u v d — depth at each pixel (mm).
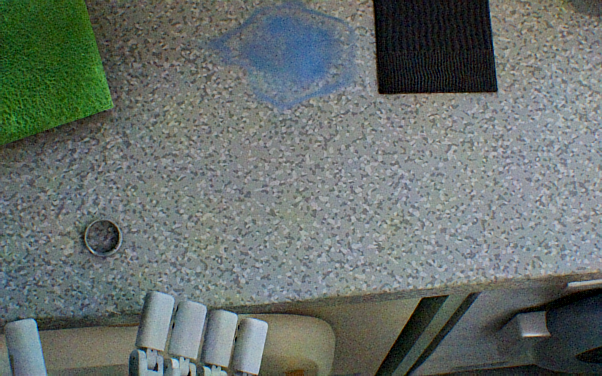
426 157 799
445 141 802
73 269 773
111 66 813
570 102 812
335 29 823
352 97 810
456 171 797
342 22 824
